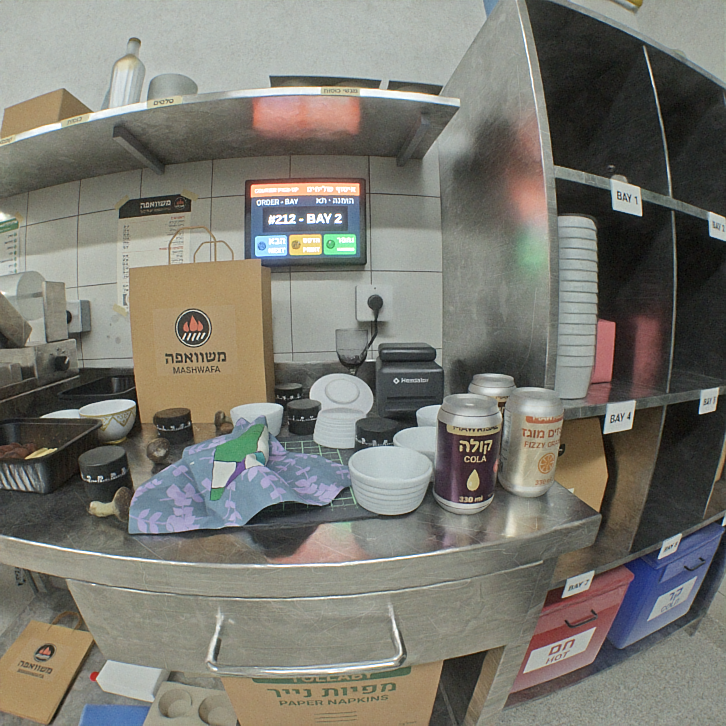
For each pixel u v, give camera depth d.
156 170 0.706
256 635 0.265
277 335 0.834
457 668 0.684
